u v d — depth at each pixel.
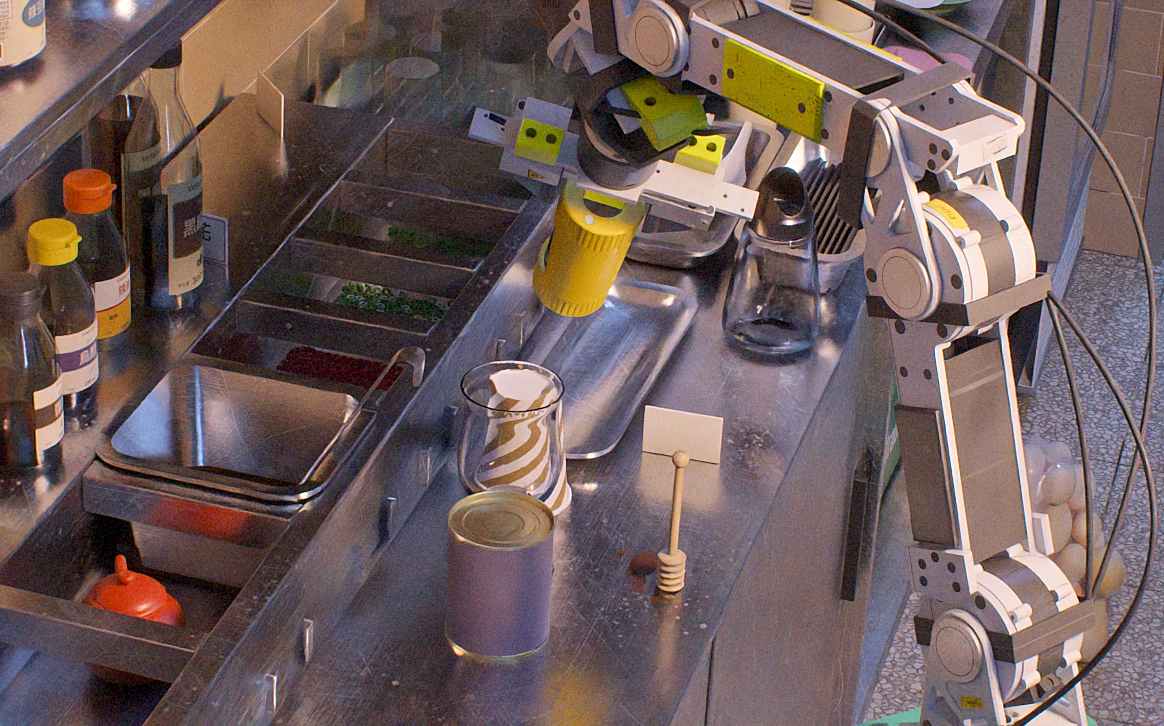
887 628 3.430
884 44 3.070
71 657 1.896
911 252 1.705
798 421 2.361
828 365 2.446
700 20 1.809
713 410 2.370
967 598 1.760
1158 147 4.505
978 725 1.803
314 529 1.999
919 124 1.686
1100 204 4.583
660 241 2.565
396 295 2.510
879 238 1.724
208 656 1.858
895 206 1.706
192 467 2.206
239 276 2.321
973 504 1.756
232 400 2.181
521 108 2.022
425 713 1.984
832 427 2.681
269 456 2.190
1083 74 3.819
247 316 2.292
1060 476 3.533
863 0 2.744
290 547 1.977
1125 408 1.679
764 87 1.768
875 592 3.497
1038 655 1.754
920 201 1.715
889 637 3.418
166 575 2.107
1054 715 1.816
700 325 2.496
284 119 2.589
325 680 2.011
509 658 2.045
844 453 2.789
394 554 2.157
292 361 2.393
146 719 1.953
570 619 2.094
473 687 2.014
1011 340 4.124
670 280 2.567
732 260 2.607
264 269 2.342
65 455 2.066
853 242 2.548
